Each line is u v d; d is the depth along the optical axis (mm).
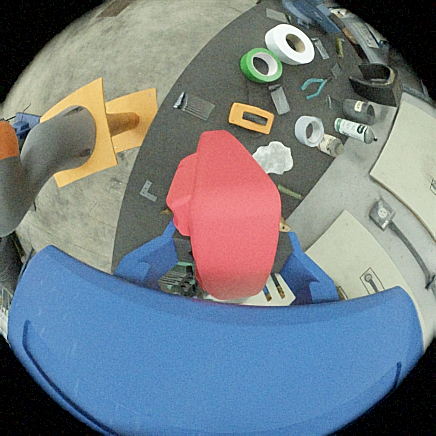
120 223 518
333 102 368
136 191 462
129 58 555
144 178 443
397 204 283
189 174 63
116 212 1380
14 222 92
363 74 237
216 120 385
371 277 294
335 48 187
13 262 690
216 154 73
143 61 618
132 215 512
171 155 422
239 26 180
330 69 270
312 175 582
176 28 461
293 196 593
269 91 341
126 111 846
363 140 334
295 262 63
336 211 529
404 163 230
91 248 1568
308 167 552
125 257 55
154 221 553
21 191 104
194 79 294
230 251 51
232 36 208
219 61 267
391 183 293
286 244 69
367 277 316
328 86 326
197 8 310
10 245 661
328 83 317
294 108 388
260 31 193
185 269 714
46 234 1200
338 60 230
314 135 446
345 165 522
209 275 58
